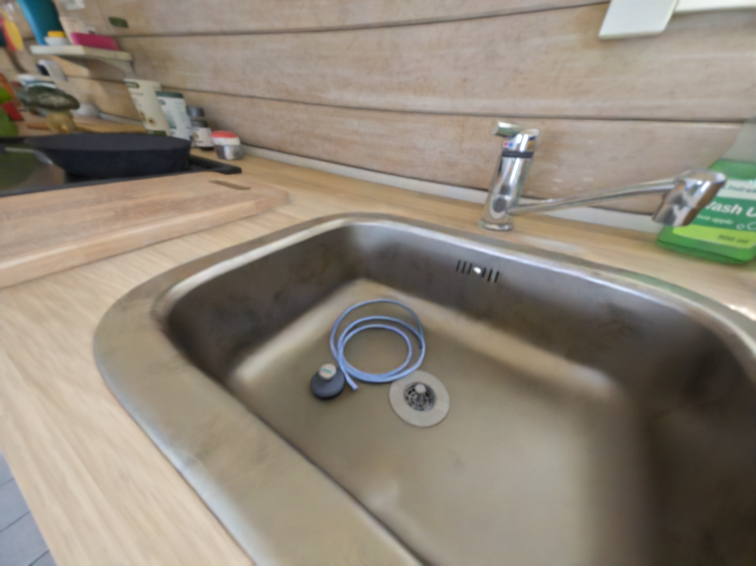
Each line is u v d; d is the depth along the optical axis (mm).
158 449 142
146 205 369
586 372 342
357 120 597
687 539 194
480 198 524
